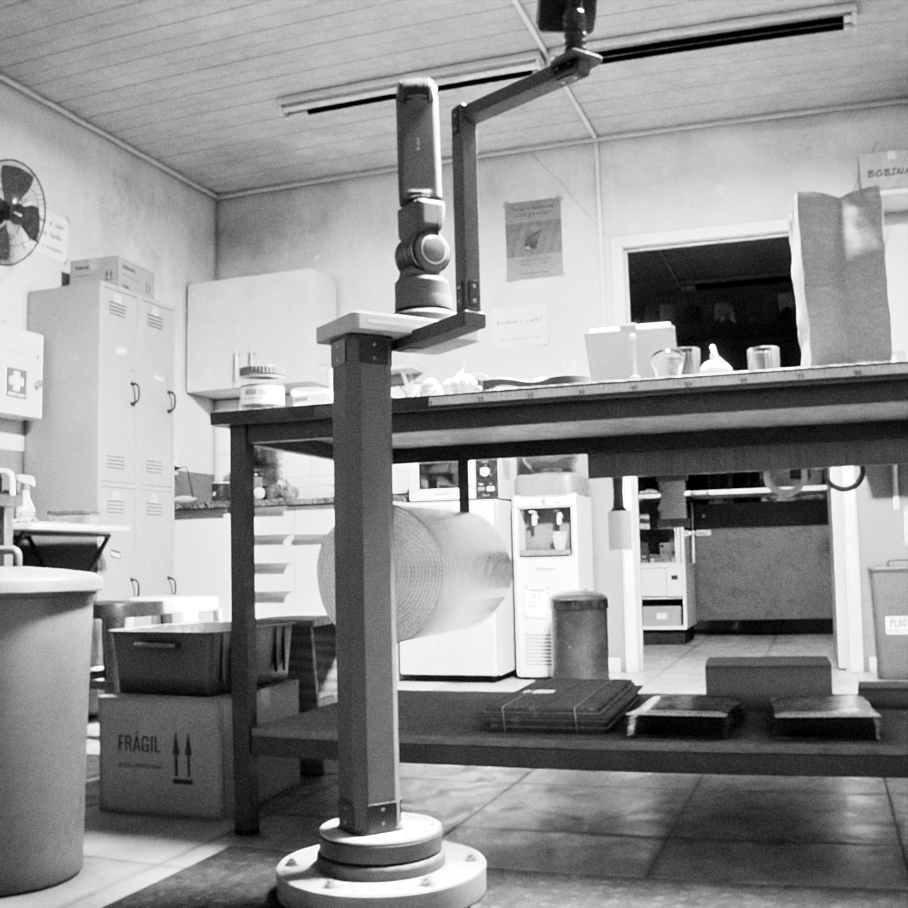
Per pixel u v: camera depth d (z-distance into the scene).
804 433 2.528
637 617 5.138
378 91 4.648
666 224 5.234
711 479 10.503
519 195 5.501
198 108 4.887
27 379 4.363
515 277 5.469
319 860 1.762
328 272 5.834
